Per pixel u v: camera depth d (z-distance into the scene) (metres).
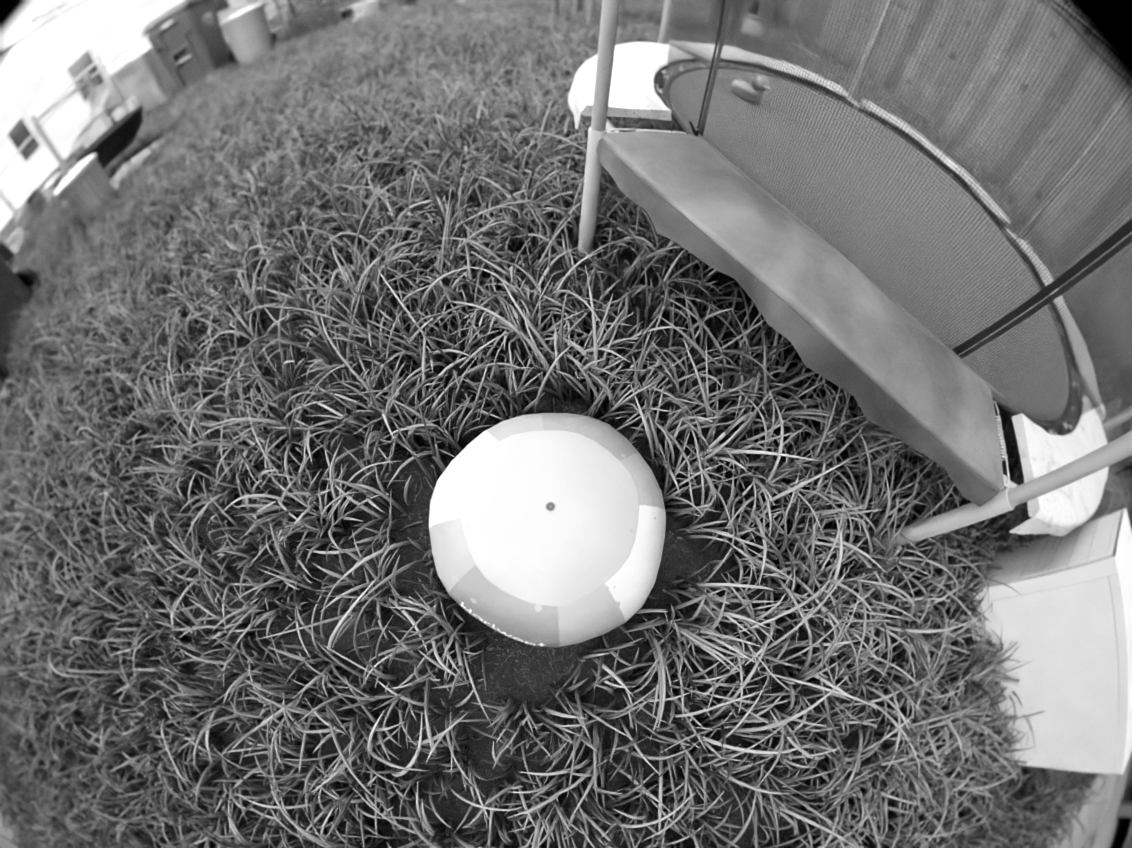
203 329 0.645
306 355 0.656
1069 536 0.320
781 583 0.489
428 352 0.598
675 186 0.386
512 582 0.392
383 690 0.486
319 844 0.337
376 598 0.481
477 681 0.495
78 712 0.388
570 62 0.993
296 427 0.525
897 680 0.445
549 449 0.431
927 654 0.404
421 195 0.729
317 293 0.671
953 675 0.437
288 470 0.541
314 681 0.431
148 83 1.452
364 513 0.565
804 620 0.392
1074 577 0.263
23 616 0.369
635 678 0.499
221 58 1.693
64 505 0.485
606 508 0.409
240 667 0.437
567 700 0.438
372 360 0.574
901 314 0.343
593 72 0.527
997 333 0.270
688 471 0.530
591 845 0.418
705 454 0.523
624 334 0.617
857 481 0.543
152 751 0.349
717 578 0.543
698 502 0.579
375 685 0.442
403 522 0.562
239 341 0.670
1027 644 0.354
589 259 0.648
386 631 0.513
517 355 0.577
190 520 0.551
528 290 0.620
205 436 0.546
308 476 0.527
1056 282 0.162
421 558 0.547
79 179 0.745
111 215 0.925
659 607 0.530
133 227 0.815
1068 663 0.255
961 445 0.288
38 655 0.373
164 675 0.439
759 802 0.404
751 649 0.433
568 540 0.395
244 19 1.354
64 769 0.312
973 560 0.500
